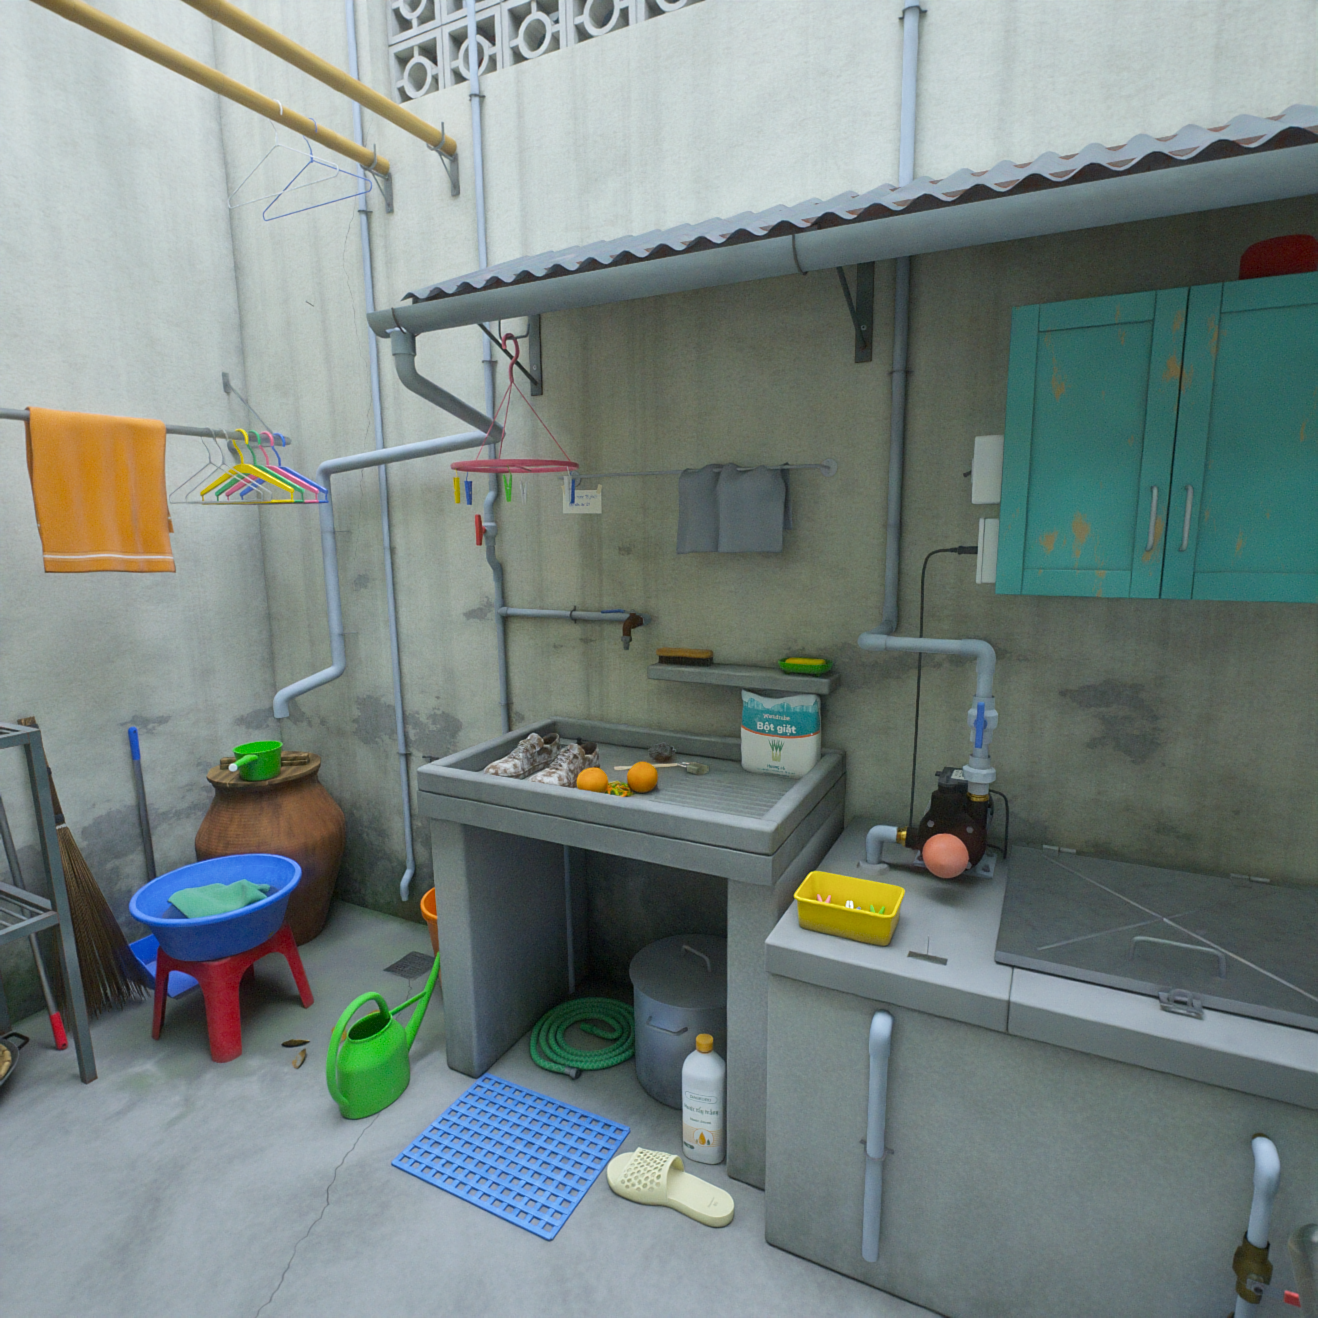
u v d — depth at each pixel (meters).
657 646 2.093
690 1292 1.385
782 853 1.483
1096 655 1.625
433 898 2.339
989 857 1.650
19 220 2.045
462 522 2.323
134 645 2.385
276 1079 1.937
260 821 2.390
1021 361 1.331
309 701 2.764
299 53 1.670
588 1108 1.831
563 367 2.083
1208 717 1.553
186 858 2.577
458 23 2.136
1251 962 1.209
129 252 2.291
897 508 1.731
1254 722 1.519
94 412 2.240
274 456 2.641
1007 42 1.518
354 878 2.810
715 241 1.403
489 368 2.168
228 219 2.551
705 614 2.014
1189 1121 1.104
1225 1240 1.107
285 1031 2.123
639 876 2.243
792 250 1.281
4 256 2.022
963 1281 1.303
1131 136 1.455
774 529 1.791
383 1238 1.498
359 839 2.764
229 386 2.575
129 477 2.047
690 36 1.791
